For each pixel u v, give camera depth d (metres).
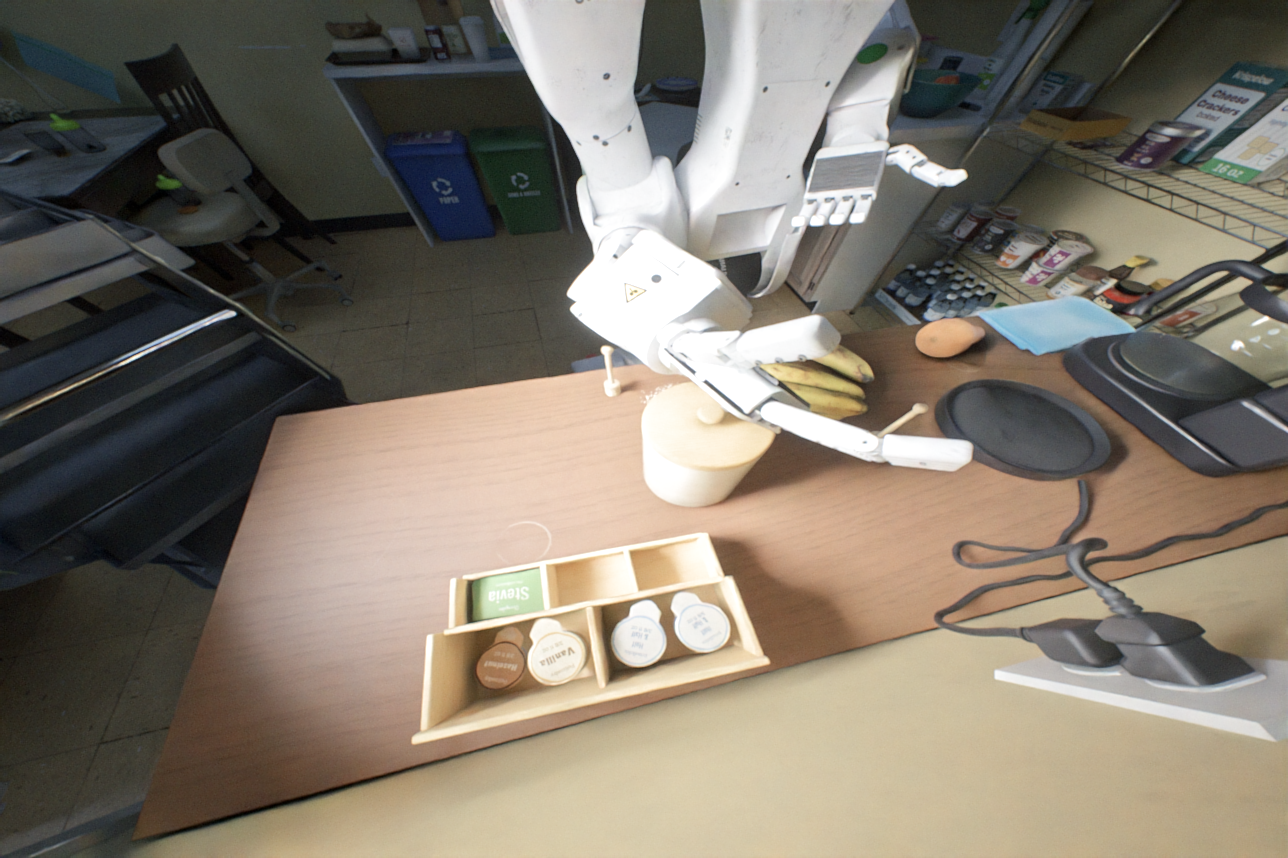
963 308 1.598
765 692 0.293
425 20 1.652
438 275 2.188
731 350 0.135
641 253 0.276
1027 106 1.289
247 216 1.572
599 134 0.424
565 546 0.399
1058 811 0.115
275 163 2.089
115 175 1.360
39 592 1.143
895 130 1.190
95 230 0.590
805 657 0.340
